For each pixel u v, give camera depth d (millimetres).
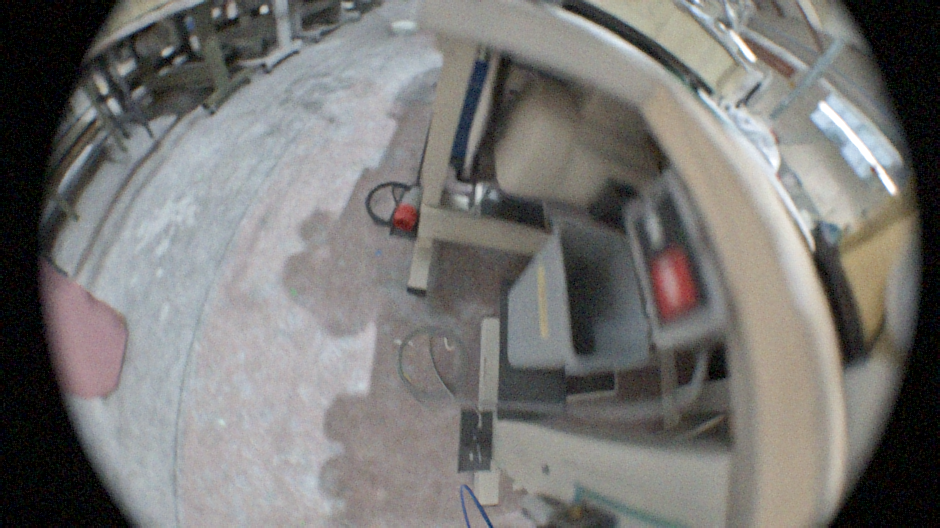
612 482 162
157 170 645
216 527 219
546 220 965
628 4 194
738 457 75
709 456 95
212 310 556
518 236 674
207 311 547
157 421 294
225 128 892
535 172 289
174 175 679
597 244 357
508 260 965
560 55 152
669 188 153
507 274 935
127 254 446
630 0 189
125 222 478
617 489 152
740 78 223
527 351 349
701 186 116
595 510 158
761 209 77
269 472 407
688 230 134
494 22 134
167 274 521
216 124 886
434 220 628
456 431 635
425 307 796
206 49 615
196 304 537
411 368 694
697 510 79
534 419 393
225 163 805
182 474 257
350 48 1585
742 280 85
